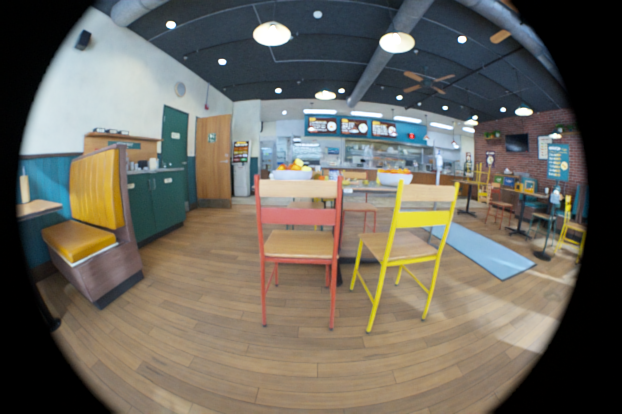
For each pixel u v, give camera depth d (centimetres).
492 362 34.1
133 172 145.8
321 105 577.9
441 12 106.7
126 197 98.6
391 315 93.1
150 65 176.6
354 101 428.2
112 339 45.9
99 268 67.4
